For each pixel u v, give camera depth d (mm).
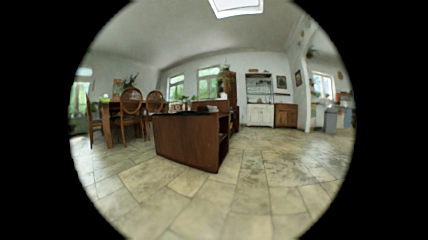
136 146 1155
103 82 1843
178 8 1090
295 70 2053
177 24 1635
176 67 4291
